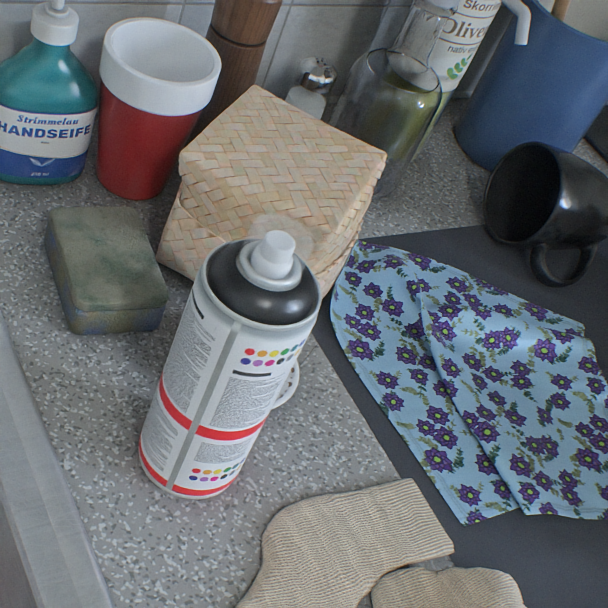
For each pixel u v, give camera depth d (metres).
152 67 0.724
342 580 0.556
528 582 0.601
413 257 0.786
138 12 0.754
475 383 0.701
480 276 0.793
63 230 0.660
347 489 0.614
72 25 0.645
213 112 0.746
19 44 0.735
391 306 0.738
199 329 0.485
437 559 0.595
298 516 0.580
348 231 0.653
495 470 0.654
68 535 0.539
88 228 0.667
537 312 0.779
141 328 0.656
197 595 0.539
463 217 0.843
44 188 0.733
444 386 0.696
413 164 0.879
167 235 0.683
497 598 0.544
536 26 0.810
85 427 0.596
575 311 0.794
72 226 0.665
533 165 0.832
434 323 0.730
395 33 0.880
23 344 0.627
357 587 0.555
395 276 0.743
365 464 0.631
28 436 0.577
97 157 0.736
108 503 0.564
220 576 0.550
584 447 0.690
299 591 0.546
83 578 0.524
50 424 0.591
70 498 0.556
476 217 0.848
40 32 0.645
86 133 0.710
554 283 0.793
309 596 0.546
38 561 0.526
